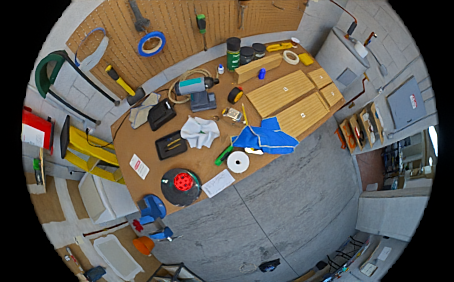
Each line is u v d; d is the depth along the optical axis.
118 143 0.646
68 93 0.168
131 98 0.556
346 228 1.229
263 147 0.586
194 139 0.628
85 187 0.577
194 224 1.361
